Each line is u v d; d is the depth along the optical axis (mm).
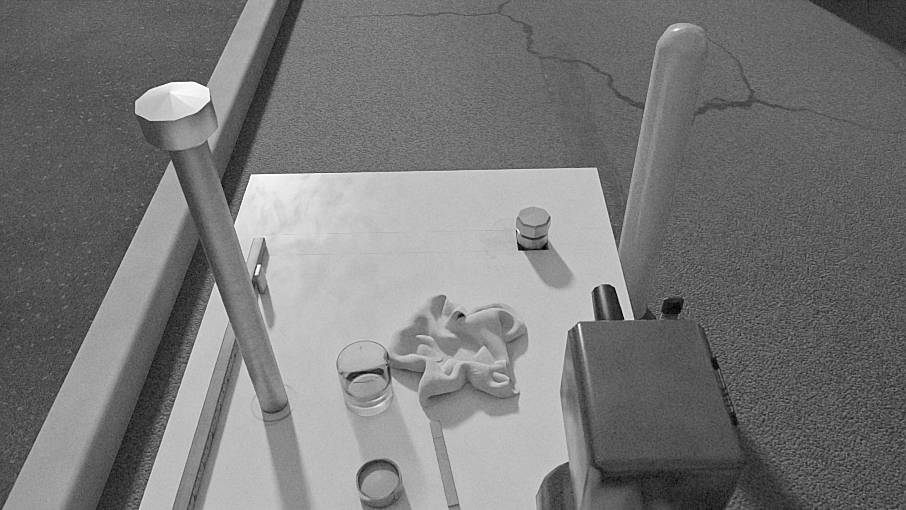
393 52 3377
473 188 1517
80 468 1676
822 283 2220
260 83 3197
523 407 1114
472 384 1129
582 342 634
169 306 2186
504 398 1127
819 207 2484
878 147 2732
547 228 1349
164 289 2152
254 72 3136
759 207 2492
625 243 1953
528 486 1017
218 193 832
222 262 890
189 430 1098
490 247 1382
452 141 2830
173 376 2019
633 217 1878
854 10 3580
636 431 564
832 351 2027
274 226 1443
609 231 1407
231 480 1035
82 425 1755
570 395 648
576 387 612
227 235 871
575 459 625
